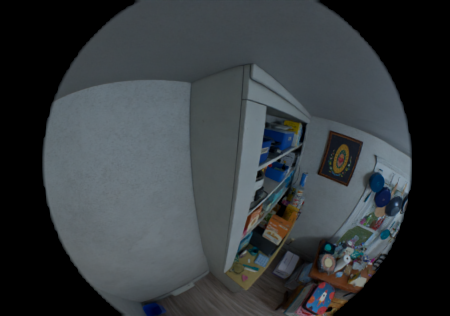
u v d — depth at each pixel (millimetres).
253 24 86
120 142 327
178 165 560
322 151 1161
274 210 1280
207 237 753
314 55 117
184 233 737
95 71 99
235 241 596
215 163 445
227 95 323
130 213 418
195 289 1065
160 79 344
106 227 314
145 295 532
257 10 55
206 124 430
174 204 609
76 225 166
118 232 369
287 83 338
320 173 1216
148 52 140
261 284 1180
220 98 346
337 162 1022
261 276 1329
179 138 518
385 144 454
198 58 217
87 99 164
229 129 352
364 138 695
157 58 179
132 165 390
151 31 78
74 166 180
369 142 648
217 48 172
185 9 51
